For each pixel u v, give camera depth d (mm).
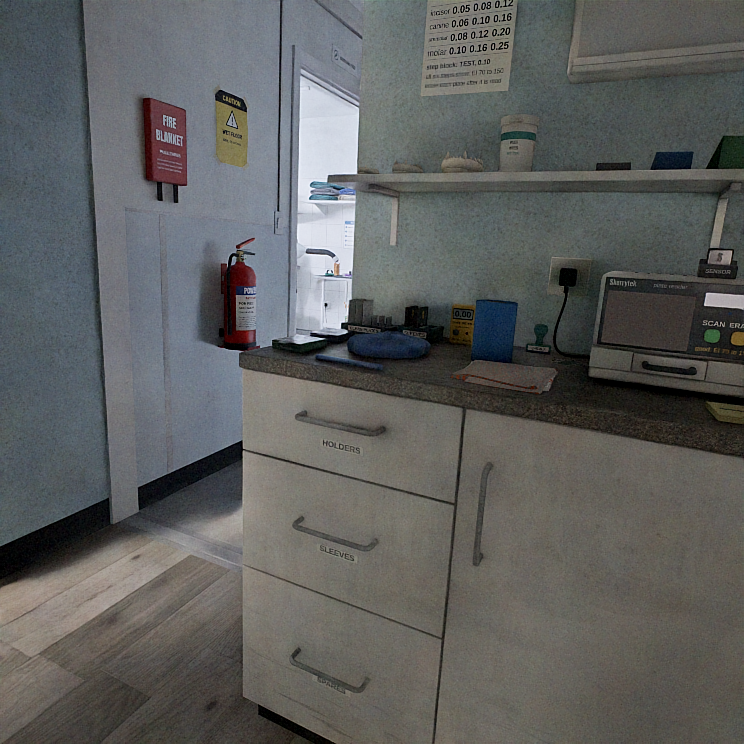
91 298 1874
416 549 929
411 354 1043
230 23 2282
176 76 2068
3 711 1245
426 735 988
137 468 2165
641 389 891
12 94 1554
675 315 848
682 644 761
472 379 881
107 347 1943
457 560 897
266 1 2464
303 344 1047
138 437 2147
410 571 942
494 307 1002
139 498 2194
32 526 1796
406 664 981
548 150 1166
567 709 856
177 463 2364
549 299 1218
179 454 2368
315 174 6019
